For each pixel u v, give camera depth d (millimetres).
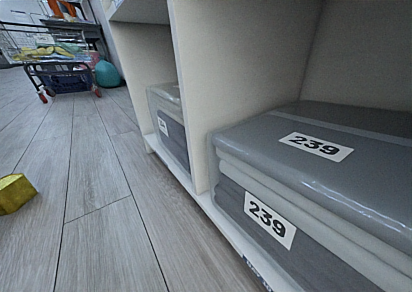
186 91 280
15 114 1486
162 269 360
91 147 880
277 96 431
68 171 700
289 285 246
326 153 207
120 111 1463
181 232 430
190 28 246
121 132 1042
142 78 652
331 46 401
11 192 521
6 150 896
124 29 568
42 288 352
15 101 1953
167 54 670
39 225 480
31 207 541
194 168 361
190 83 278
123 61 598
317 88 450
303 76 462
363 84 378
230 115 361
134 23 576
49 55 1794
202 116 319
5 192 507
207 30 261
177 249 394
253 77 356
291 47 387
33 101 1937
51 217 501
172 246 401
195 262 368
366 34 354
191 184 440
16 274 380
